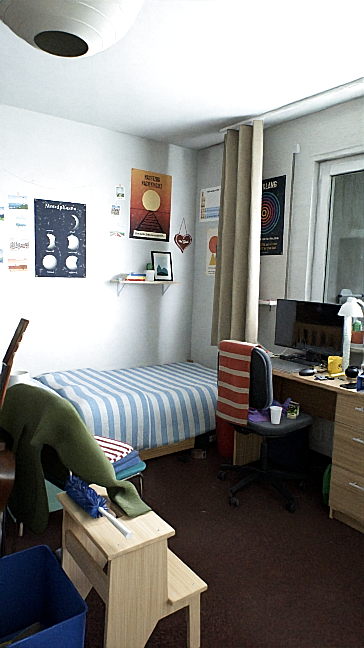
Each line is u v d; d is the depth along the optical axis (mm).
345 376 2574
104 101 3018
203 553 2079
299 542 2190
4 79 2712
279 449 2972
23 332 1689
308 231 3170
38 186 3338
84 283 3643
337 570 1989
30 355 3449
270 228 3460
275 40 2154
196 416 3169
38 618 1631
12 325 3343
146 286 3994
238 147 3408
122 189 3745
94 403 2732
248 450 3074
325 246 3120
